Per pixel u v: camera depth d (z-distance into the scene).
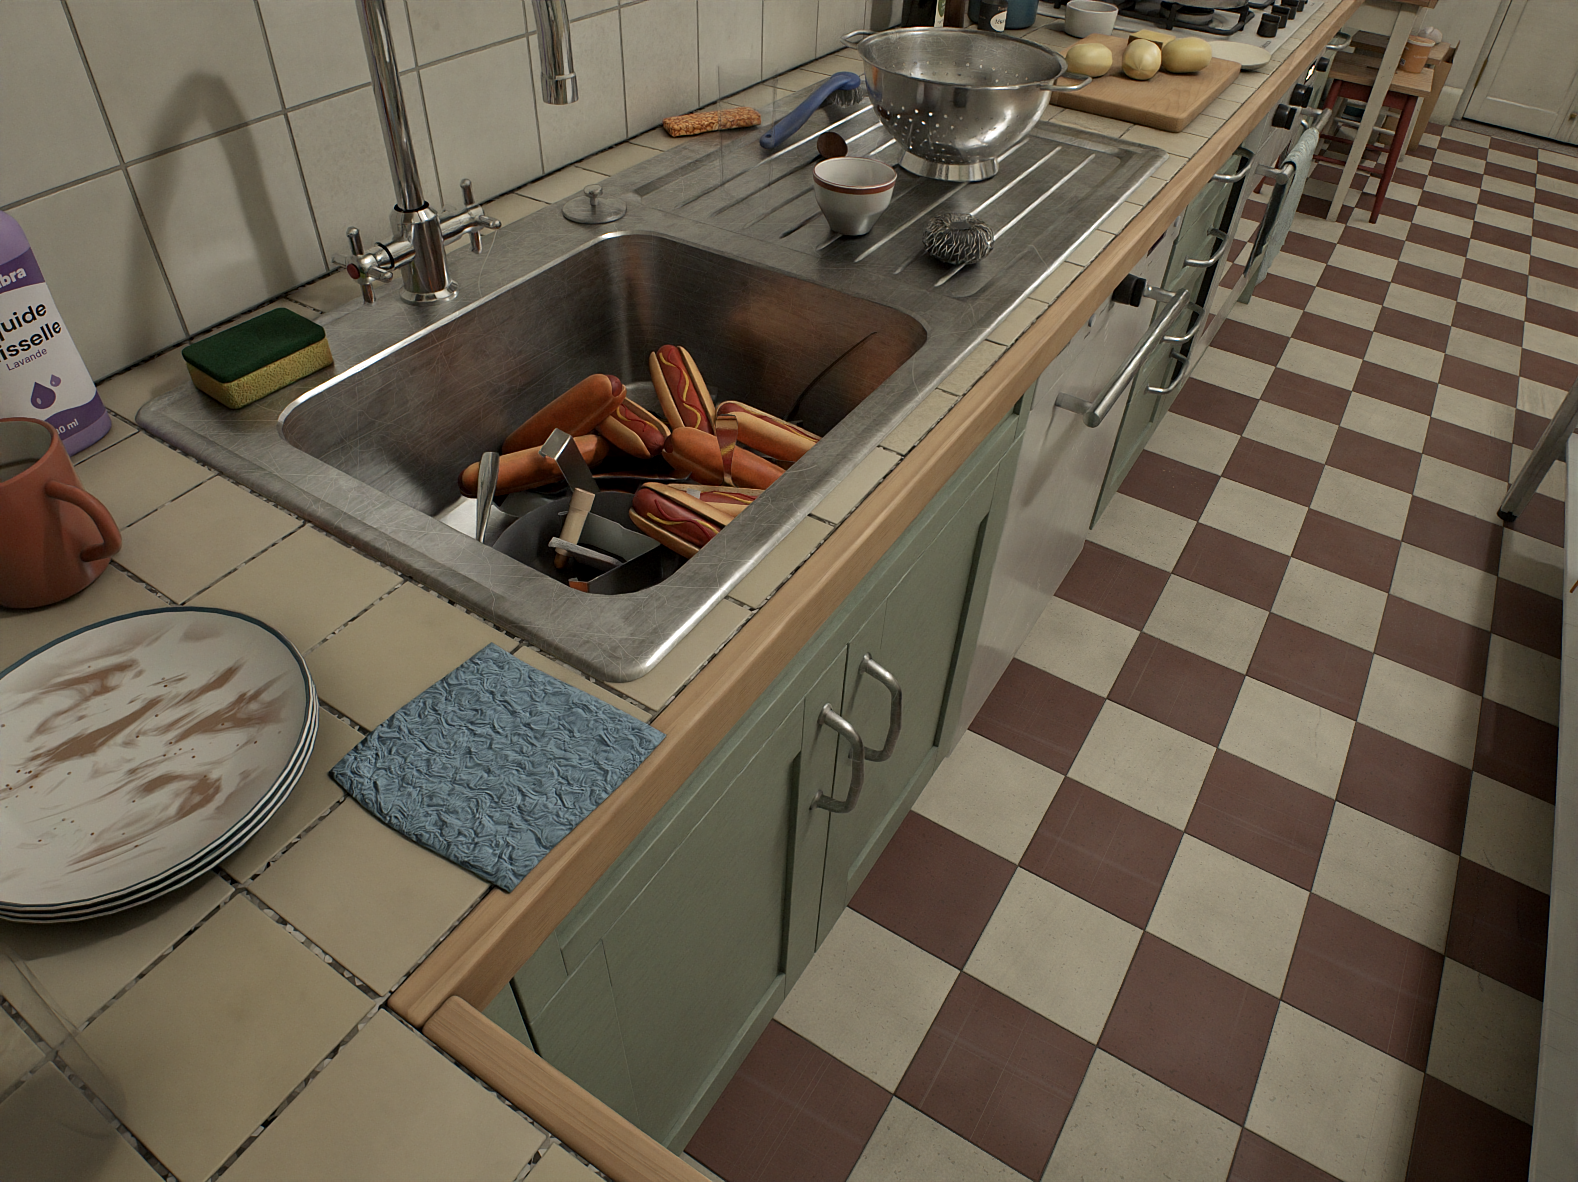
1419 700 1.794
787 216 1.074
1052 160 1.232
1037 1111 1.257
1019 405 1.058
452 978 0.443
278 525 0.668
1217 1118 1.253
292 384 0.792
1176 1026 1.342
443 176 1.007
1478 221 3.528
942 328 0.889
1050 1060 1.305
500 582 0.630
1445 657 1.877
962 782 1.634
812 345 0.989
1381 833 1.580
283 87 0.825
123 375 0.802
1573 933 1.198
